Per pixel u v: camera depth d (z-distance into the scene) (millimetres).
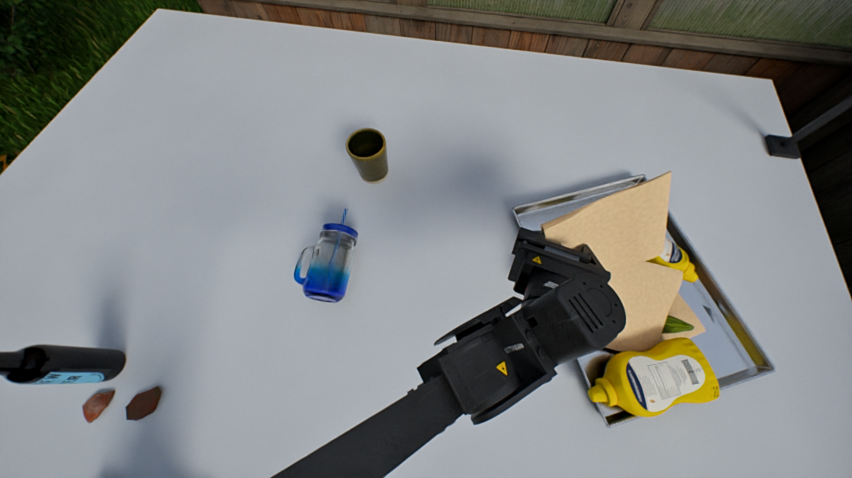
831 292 606
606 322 250
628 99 830
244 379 557
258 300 617
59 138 804
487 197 709
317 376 557
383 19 1129
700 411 525
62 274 646
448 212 694
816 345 566
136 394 543
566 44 1079
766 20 931
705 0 917
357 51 930
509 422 523
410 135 790
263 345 581
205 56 932
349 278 633
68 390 554
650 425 518
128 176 750
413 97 846
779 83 1054
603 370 553
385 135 791
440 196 712
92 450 515
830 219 1076
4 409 543
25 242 679
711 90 839
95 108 847
